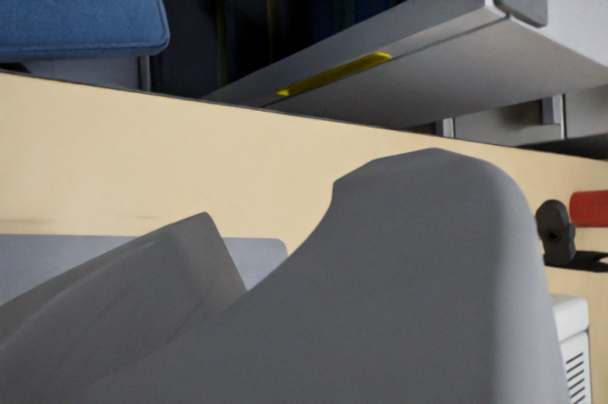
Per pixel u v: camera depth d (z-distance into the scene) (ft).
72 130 1.001
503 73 2.168
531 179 2.438
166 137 1.138
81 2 1.869
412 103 2.689
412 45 1.737
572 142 3.236
